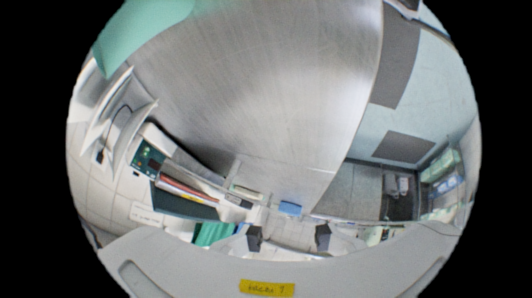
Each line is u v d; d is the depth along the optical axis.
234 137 0.157
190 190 0.362
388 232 0.930
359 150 1.471
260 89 0.080
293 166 0.176
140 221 0.297
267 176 0.272
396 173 1.332
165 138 0.257
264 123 0.112
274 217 2.007
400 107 0.730
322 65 0.052
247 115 0.109
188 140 0.257
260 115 0.104
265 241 1.644
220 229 0.782
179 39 0.051
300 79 0.064
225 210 0.955
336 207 1.351
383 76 0.621
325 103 0.072
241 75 0.073
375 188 1.310
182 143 0.310
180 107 0.134
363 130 1.169
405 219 1.019
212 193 0.803
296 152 0.138
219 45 0.056
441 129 0.509
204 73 0.078
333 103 0.070
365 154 1.488
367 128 1.121
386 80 0.631
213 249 0.055
